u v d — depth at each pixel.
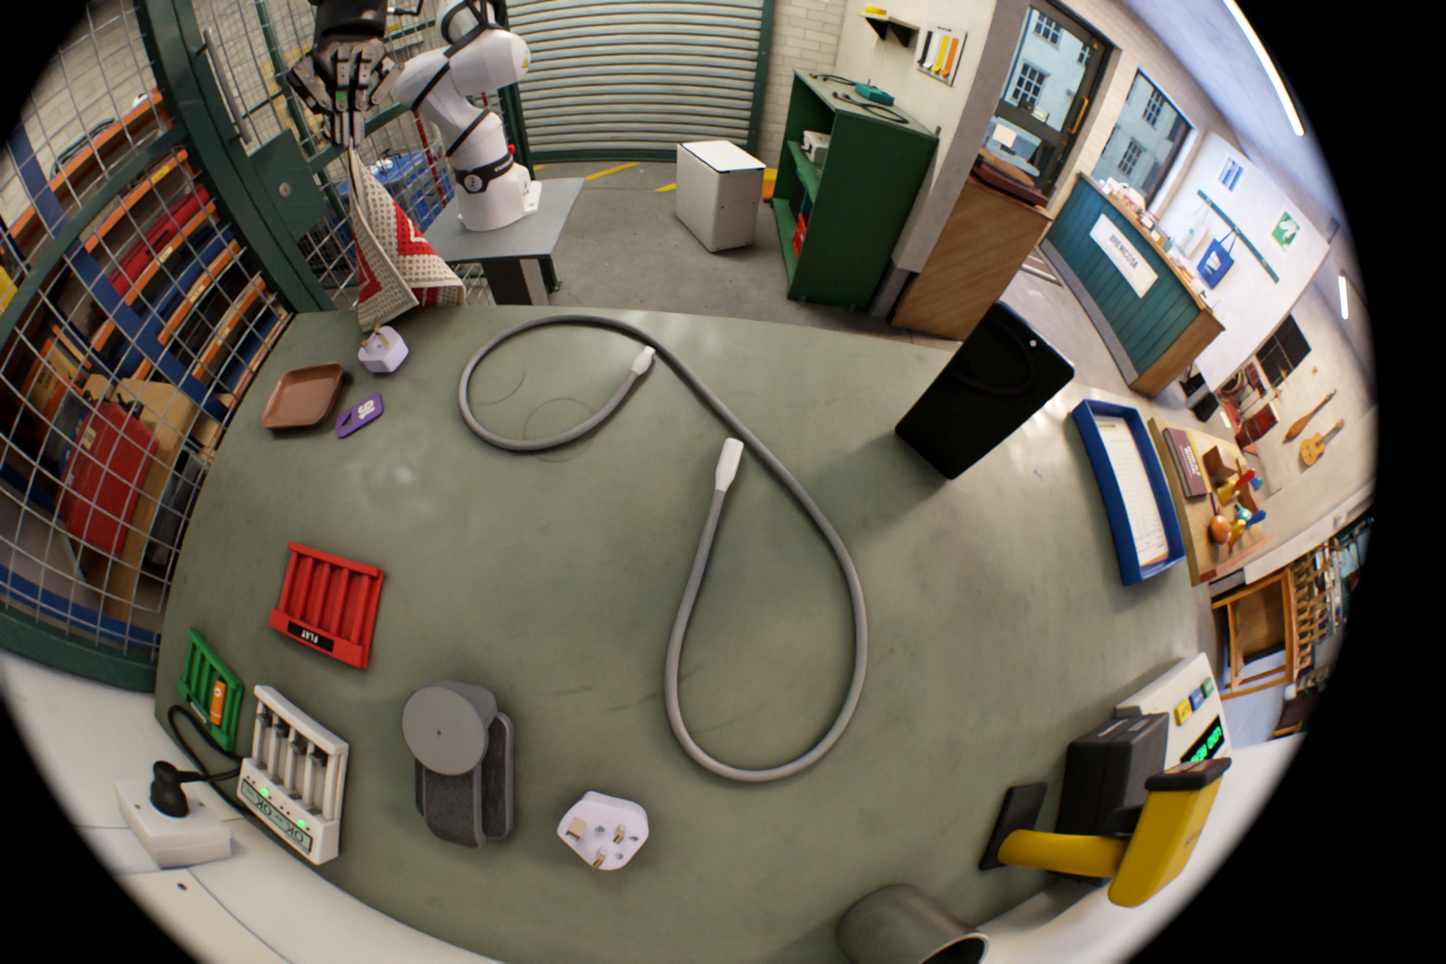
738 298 1.729
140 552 0.221
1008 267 1.230
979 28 0.545
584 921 0.123
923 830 0.149
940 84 0.849
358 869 0.114
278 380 0.341
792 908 0.127
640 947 0.110
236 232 0.321
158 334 0.811
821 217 1.349
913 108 1.065
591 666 0.233
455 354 0.373
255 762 0.133
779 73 1.921
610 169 2.486
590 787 0.187
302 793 0.136
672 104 2.185
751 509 0.293
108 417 0.199
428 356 0.372
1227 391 1.559
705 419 0.334
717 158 1.587
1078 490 0.289
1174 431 0.358
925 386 0.357
